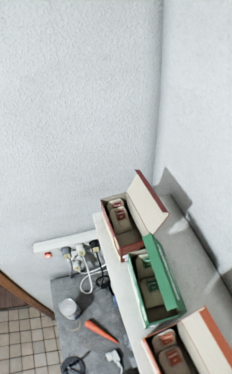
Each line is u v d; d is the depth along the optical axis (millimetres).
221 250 370
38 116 435
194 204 447
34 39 321
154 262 293
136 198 440
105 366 656
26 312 1577
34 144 480
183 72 355
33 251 780
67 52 358
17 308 1600
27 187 561
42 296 1139
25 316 1549
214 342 209
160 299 351
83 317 813
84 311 834
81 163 558
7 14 276
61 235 754
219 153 324
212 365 208
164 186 594
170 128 474
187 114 388
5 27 289
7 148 464
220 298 346
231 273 344
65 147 511
